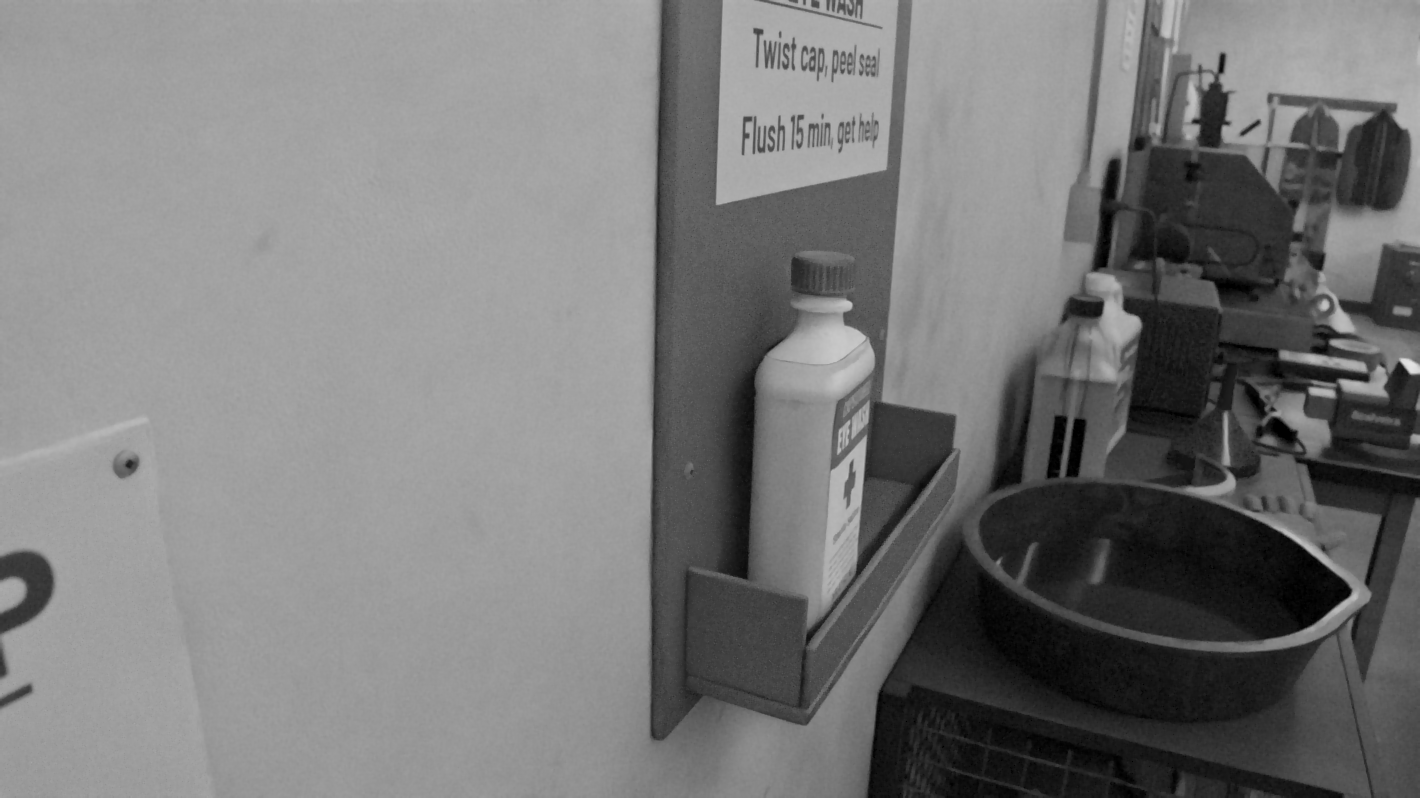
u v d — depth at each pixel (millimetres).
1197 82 7478
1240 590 1077
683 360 431
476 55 289
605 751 437
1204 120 4316
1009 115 1096
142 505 207
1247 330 2350
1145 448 1604
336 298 255
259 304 233
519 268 327
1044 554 1154
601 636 418
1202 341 1787
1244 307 2355
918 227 796
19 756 187
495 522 336
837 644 485
